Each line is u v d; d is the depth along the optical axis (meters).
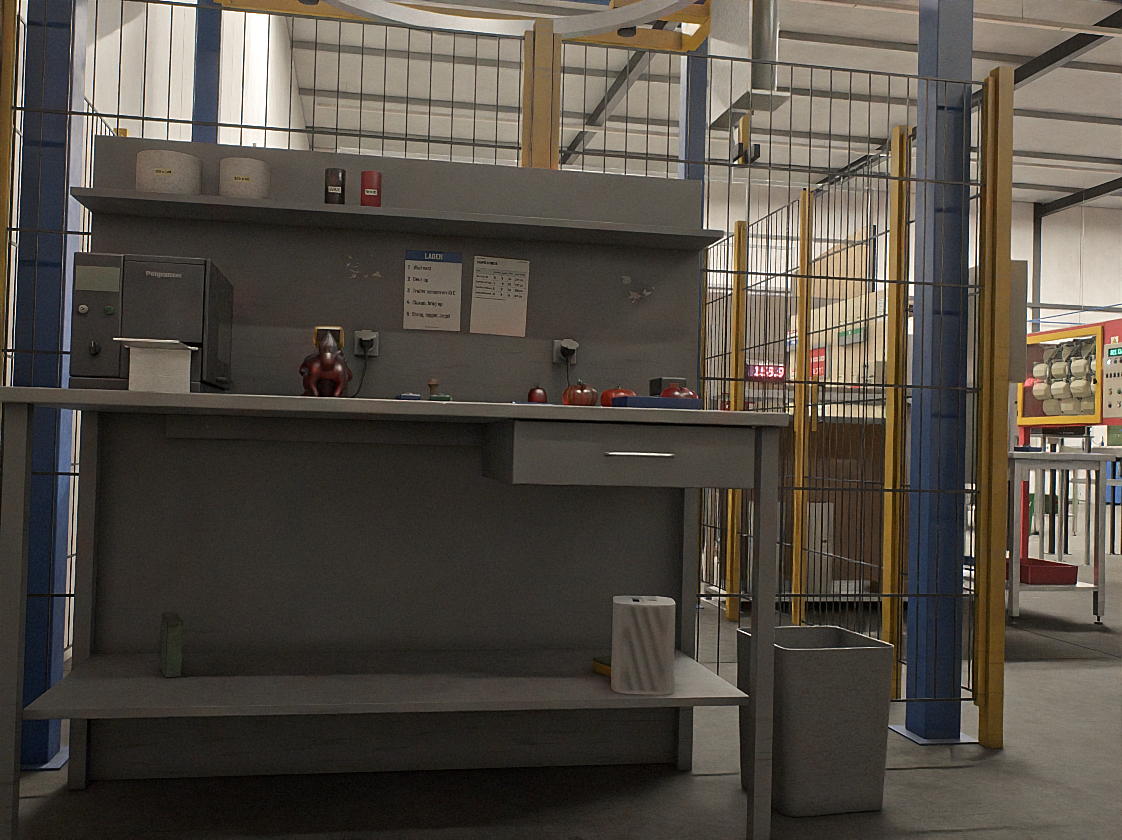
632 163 18.796
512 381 2.818
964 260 3.216
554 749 2.821
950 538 3.191
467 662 2.599
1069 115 15.493
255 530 2.688
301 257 2.721
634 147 17.796
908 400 5.801
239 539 2.680
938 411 3.191
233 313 2.687
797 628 2.785
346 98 15.377
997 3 11.789
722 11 4.483
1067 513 9.608
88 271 2.155
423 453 2.770
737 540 5.292
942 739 3.168
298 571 2.706
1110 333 7.291
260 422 2.668
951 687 3.183
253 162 2.556
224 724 2.665
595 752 2.841
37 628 2.711
